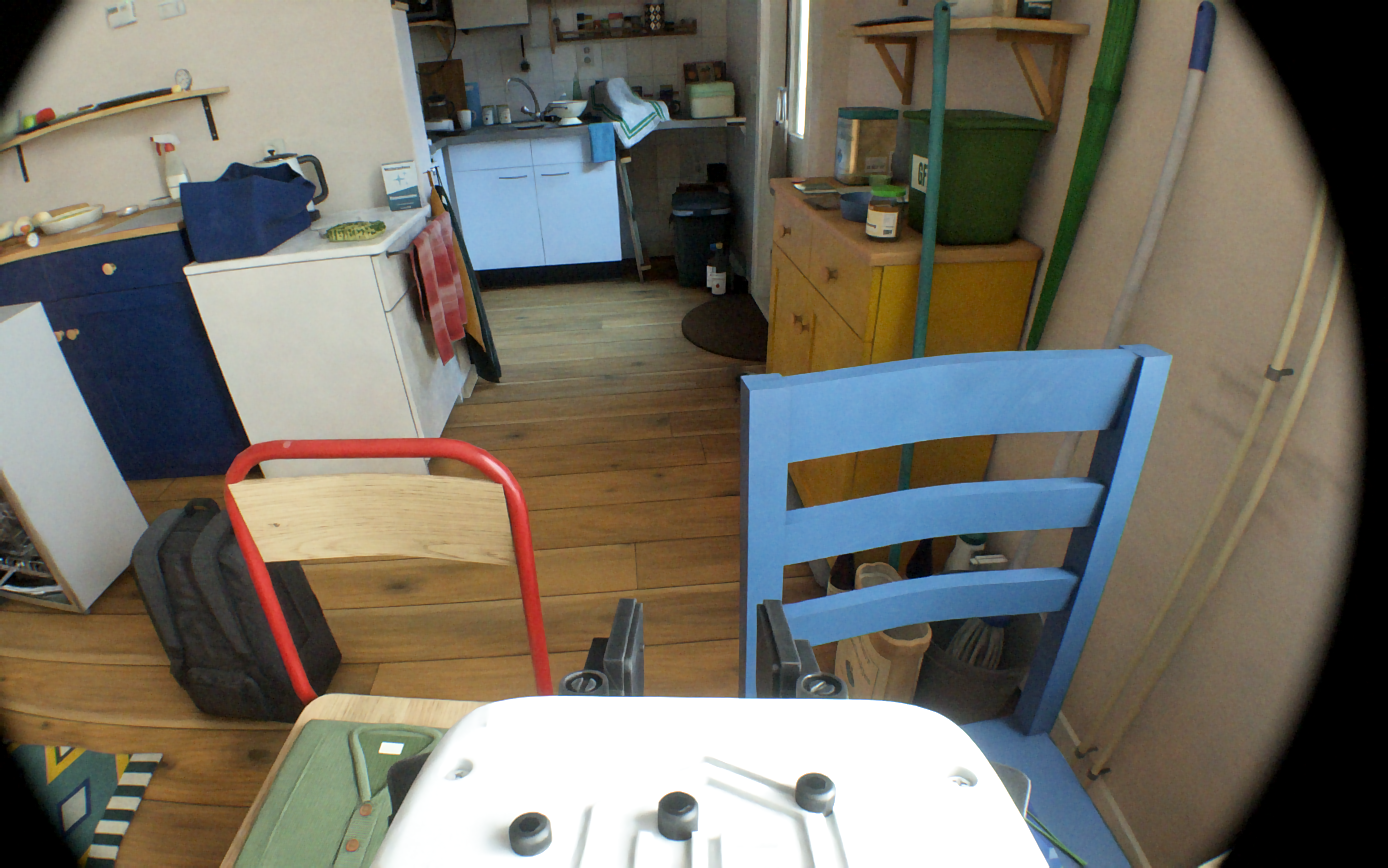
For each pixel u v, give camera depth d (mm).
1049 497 589
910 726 107
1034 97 1044
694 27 3457
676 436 2236
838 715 111
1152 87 822
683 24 3473
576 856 81
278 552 758
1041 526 607
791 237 1672
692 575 1642
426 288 1865
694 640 1460
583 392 2564
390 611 1578
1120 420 559
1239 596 744
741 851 81
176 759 1205
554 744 105
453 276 2161
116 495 1681
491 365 2616
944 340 1219
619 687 156
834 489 1459
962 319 1198
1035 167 1138
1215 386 780
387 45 1909
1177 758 844
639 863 78
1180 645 854
